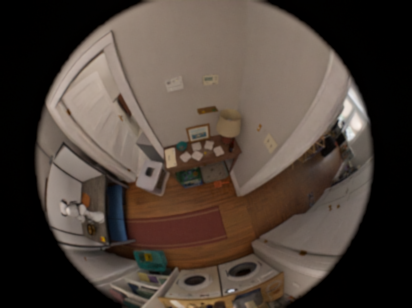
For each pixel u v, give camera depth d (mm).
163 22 184
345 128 1465
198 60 523
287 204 1464
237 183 1599
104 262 476
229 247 1233
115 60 286
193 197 1679
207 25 268
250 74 587
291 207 1419
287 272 300
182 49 422
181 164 1113
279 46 213
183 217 1511
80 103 492
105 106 1039
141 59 390
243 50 463
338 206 371
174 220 1487
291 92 341
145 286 397
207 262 1112
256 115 737
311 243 341
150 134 1004
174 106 832
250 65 529
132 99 619
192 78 647
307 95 254
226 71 634
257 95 629
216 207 1576
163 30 248
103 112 1012
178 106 844
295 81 280
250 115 820
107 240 672
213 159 1130
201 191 1724
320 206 1009
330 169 1625
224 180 1799
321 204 1024
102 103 951
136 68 433
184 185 1728
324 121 215
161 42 331
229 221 1455
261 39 272
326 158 1823
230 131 928
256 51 387
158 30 235
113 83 1247
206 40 385
